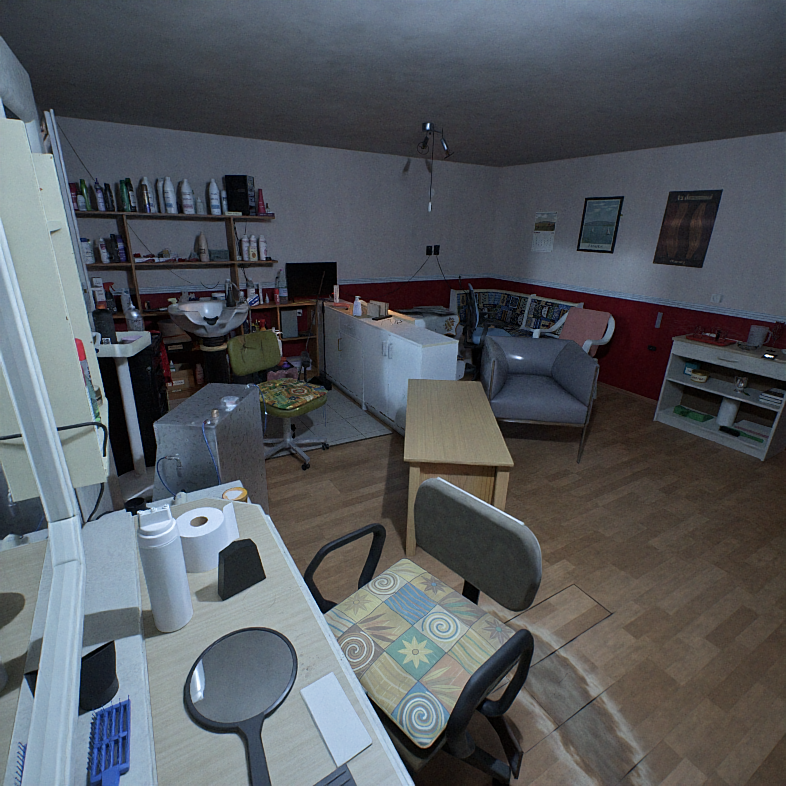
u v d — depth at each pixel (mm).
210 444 1640
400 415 3344
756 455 3254
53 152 2388
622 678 1623
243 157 3906
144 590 961
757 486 2881
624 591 2015
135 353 2230
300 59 1967
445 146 3233
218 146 3783
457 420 2373
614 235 4246
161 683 770
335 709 732
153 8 1525
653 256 3985
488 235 5567
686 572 2137
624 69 1985
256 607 926
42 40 1830
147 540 787
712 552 2275
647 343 4157
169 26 1664
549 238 4897
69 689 590
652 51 1779
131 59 2022
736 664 1687
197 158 3733
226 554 924
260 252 4043
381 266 4937
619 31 1607
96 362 1230
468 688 909
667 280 3916
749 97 2345
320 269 4468
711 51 1763
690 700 1553
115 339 2241
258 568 978
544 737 1429
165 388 2775
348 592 1970
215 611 914
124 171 3511
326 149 4243
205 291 4091
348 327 3881
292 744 685
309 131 3522
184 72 2183
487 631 1211
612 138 3486
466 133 3442
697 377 3576
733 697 1567
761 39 1643
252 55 1935
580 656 1703
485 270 5721
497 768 1266
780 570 2165
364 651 1142
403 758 968
